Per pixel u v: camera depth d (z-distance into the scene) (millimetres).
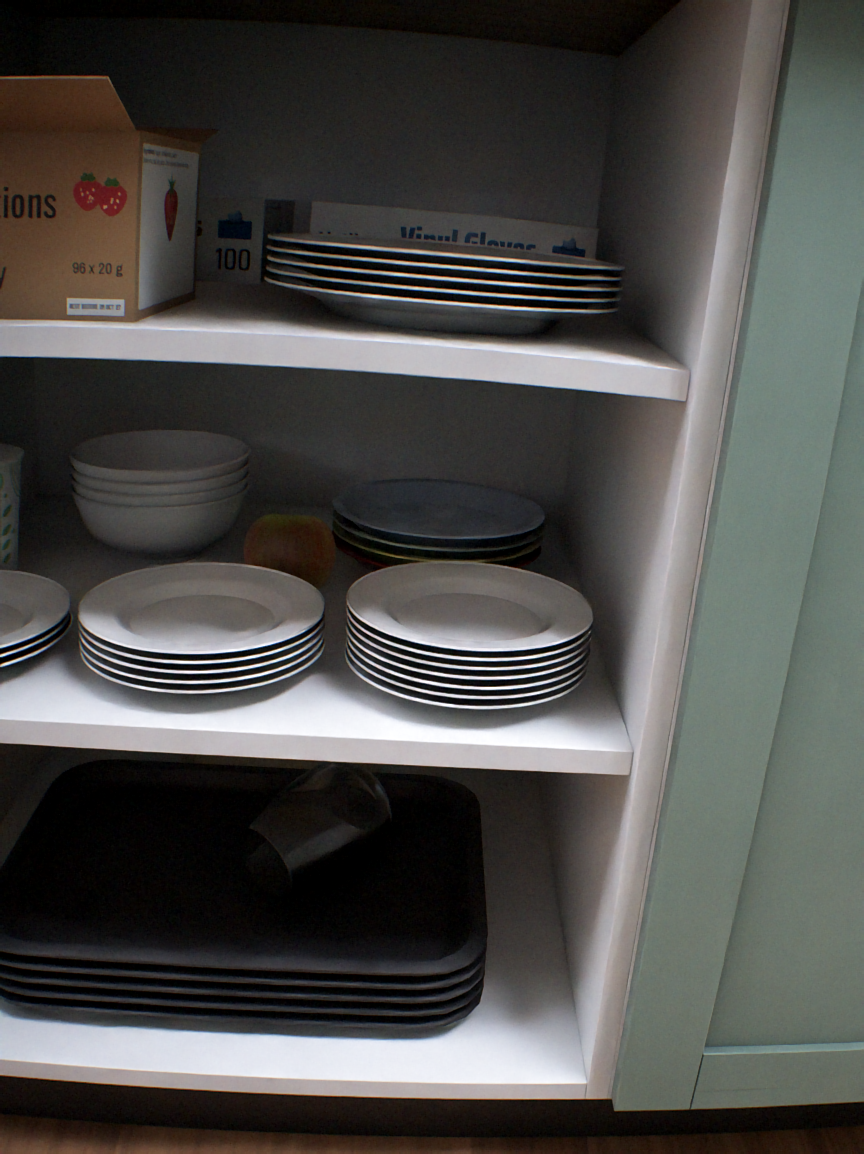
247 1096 823
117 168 504
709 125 564
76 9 792
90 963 742
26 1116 805
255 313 619
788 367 558
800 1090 811
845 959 764
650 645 655
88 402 1001
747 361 554
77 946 737
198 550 886
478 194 974
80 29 838
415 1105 851
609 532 826
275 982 762
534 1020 853
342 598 861
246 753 646
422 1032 822
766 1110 913
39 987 744
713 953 732
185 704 660
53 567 847
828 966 765
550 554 1035
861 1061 806
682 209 624
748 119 512
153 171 534
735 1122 915
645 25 763
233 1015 776
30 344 517
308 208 954
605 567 836
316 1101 835
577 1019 859
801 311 545
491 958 917
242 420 1037
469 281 555
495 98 934
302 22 867
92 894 819
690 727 649
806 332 551
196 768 989
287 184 941
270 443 1052
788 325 548
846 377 573
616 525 797
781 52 498
